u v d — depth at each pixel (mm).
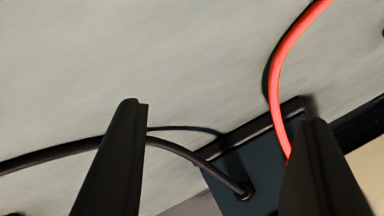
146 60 289
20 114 275
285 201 78
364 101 747
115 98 316
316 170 68
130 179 63
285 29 343
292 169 77
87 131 344
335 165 68
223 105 434
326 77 511
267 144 521
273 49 367
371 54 513
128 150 66
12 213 436
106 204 60
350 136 1989
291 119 520
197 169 624
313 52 417
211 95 396
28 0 192
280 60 367
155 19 252
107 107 323
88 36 237
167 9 248
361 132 1984
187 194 755
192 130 459
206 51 316
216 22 286
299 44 383
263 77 416
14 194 392
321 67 469
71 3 207
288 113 519
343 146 1990
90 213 59
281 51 358
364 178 1872
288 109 519
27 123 289
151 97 343
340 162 69
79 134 342
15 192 389
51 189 425
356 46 460
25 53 224
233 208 520
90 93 293
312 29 367
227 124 497
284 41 350
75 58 249
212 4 264
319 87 535
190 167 595
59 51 236
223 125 493
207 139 514
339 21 378
